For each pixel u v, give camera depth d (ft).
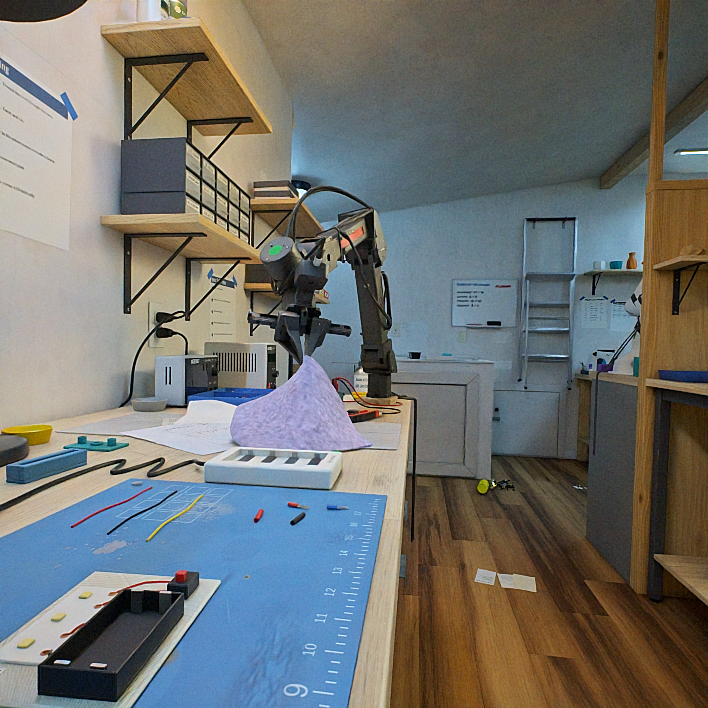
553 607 5.814
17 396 2.505
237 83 3.621
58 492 1.418
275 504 1.332
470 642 5.085
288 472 1.500
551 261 13.709
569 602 5.936
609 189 13.417
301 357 2.247
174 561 0.972
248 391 3.879
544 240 13.719
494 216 13.903
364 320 3.601
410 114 8.582
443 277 14.175
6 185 2.404
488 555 7.241
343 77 7.192
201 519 1.207
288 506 1.318
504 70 7.537
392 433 2.469
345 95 7.695
